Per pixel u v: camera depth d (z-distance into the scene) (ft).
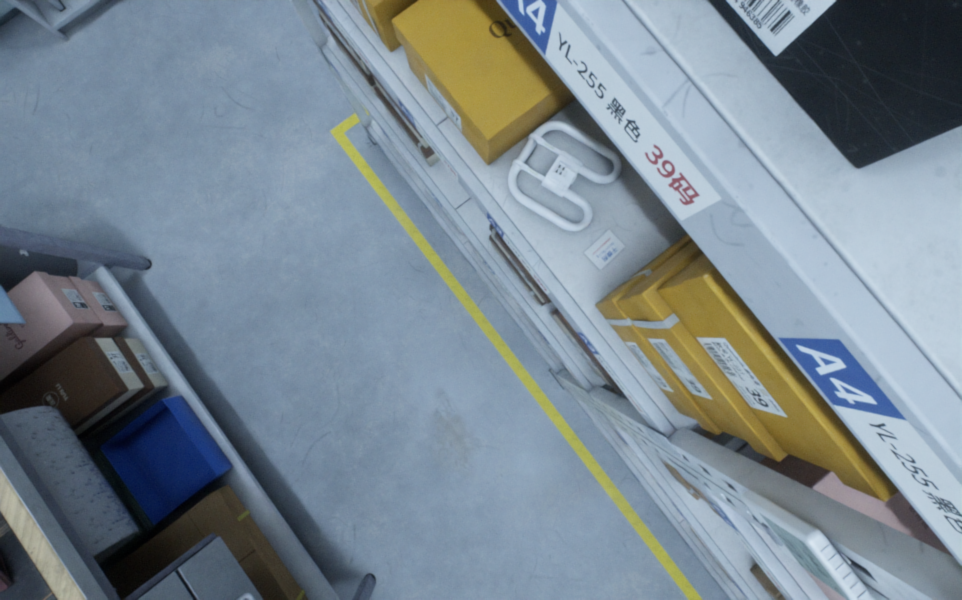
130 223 5.173
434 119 1.968
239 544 4.069
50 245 3.908
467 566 4.836
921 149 0.531
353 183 5.209
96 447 4.401
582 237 1.920
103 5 5.396
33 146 5.256
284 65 5.336
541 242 1.919
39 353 3.902
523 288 3.286
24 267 4.500
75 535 2.551
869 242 0.521
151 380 4.280
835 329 0.530
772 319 0.629
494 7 1.681
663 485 3.164
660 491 4.490
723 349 1.139
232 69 5.333
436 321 5.067
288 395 4.999
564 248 1.916
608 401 2.753
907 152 0.530
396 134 3.397
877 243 0.521
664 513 4.484
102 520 3.197
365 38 2.003
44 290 3.910
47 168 5.232
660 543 4.852
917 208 0.525
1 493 2.373
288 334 5.058
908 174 0.528
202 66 5.337
